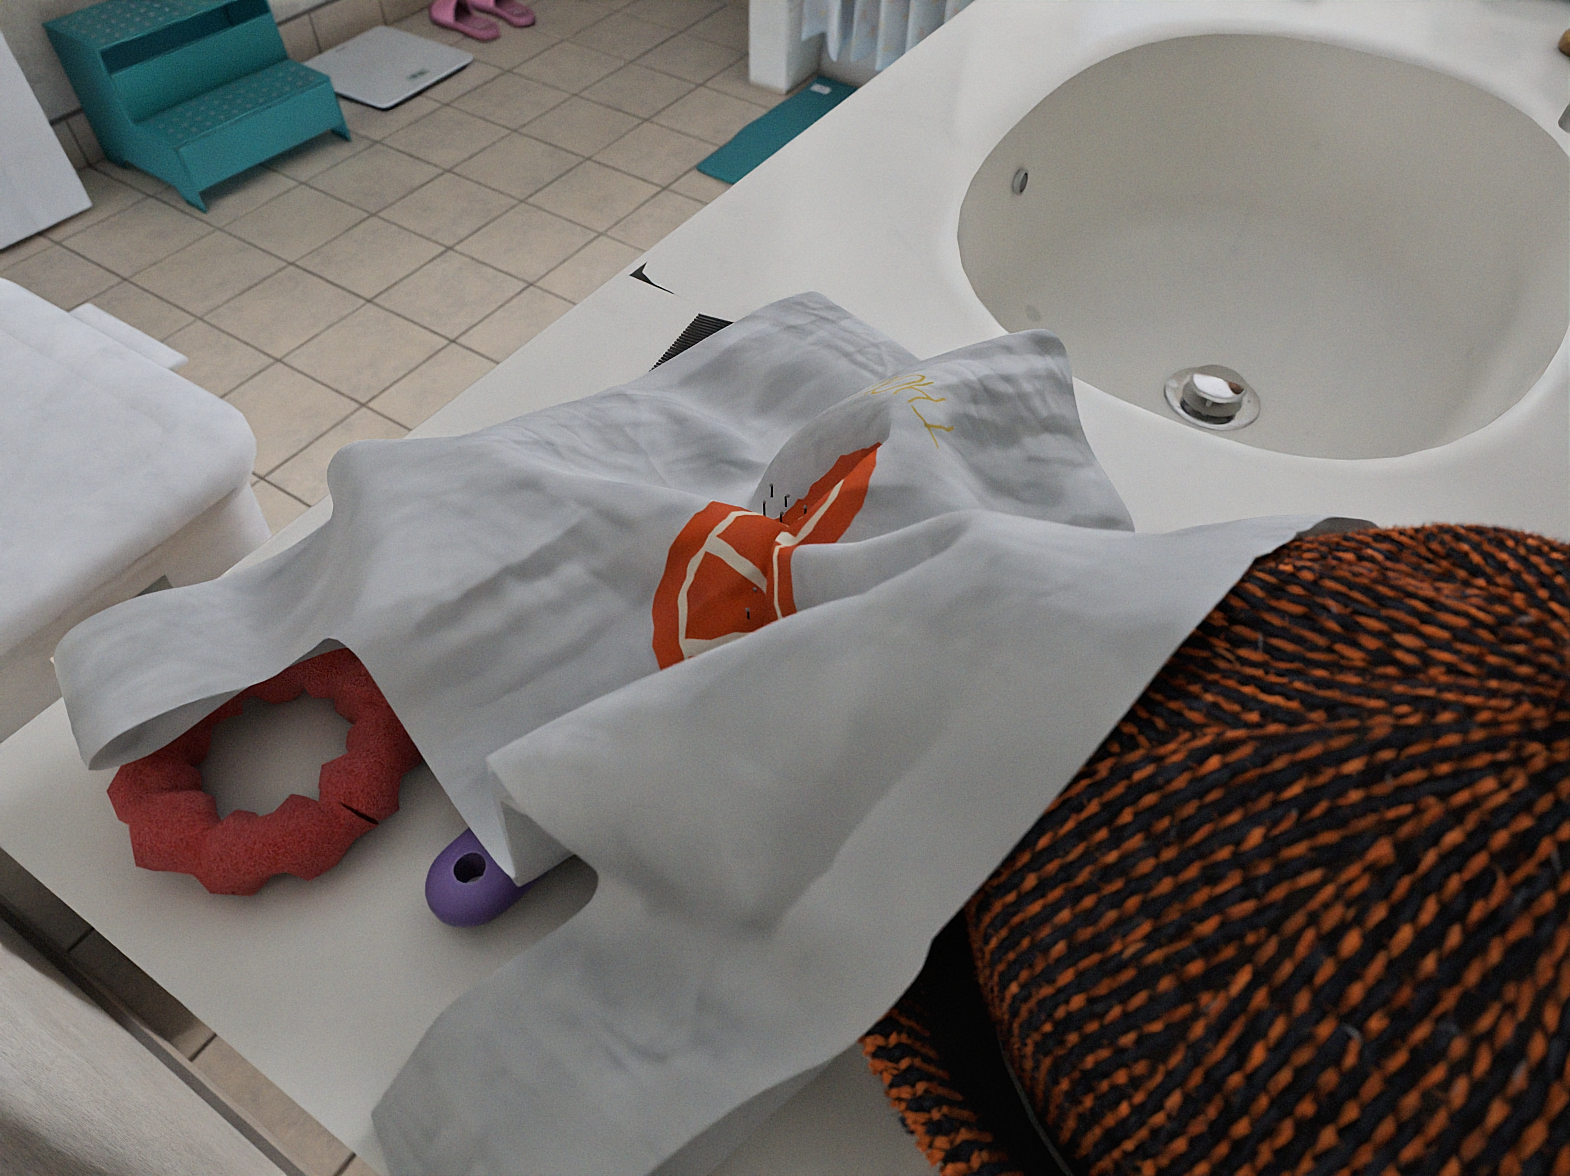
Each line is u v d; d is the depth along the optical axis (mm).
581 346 473
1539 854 159
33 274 1900
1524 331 586
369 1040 283
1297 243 768
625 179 2153
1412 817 167
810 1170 265
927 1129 214
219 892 296
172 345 1781
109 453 761
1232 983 172
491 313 1862
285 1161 920
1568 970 152
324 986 291
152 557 744
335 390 1721
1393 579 206
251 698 350
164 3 2009
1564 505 423
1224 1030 173
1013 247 692
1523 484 430
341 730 343
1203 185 775
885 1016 227
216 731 342
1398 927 162
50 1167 348
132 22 1953
